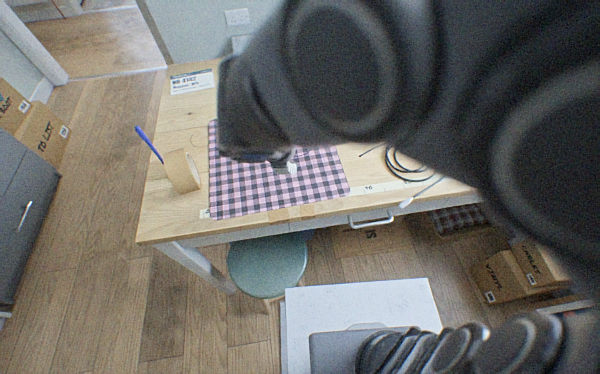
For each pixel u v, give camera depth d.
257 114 0.112
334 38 0.057
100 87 2.158
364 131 0.072
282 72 0.089
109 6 2.893
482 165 0.053
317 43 0.061
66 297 1.303
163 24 1.721
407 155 0.070
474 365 0.146
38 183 1.503
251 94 0.109
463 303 1.209
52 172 1.604
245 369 1.116
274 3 1.714
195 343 1.174
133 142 1.823
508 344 0.127
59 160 1.749
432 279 1.269
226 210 0.655
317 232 1.420
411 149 0.068
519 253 1.026
